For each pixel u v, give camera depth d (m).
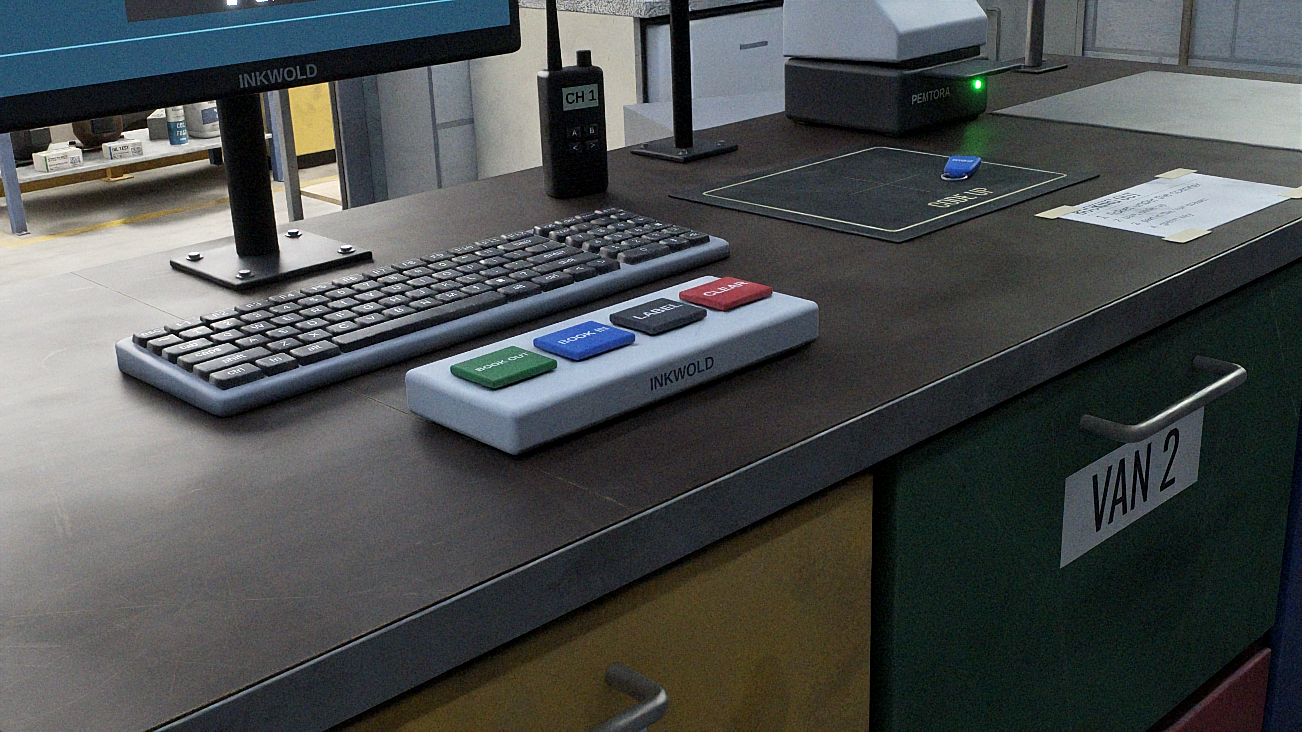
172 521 0.731
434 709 0.660
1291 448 1.296
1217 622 1.267
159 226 5.080
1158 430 1.009
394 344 0.934
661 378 0.844
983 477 0.944
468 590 0.655
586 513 0.722
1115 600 1.118
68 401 0.897
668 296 0.952
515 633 0.677
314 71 1.116
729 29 3.101
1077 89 1.788
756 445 0.794
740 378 0.891
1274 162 1.381
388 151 3.498
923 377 0.881
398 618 0.631
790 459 0.792
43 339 1.013
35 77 0.974
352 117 3.472
